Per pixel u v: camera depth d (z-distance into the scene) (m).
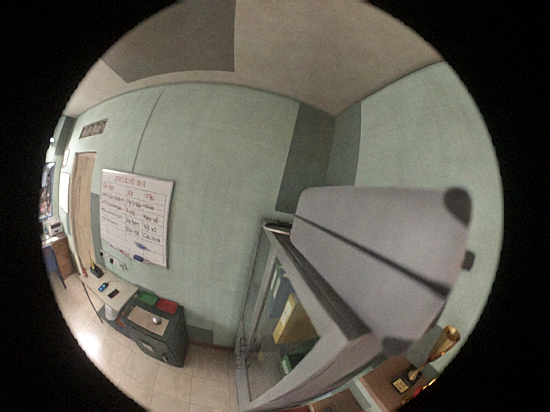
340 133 0.920
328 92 0.709
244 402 0.314
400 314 0.085
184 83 0.709
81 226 0.755
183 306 1.009
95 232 0.696
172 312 0.844
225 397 0.485
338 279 0.214
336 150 0.960
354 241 0.202
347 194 0.247
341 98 0.721
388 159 0.490
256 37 0.330
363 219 0.193
